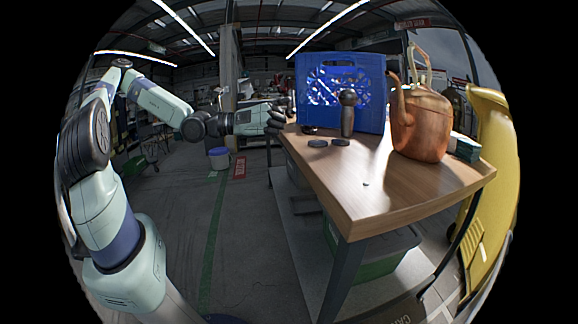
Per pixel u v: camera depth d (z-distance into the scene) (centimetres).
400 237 63.0
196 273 100.8
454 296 57.3
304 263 85.0
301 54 55.7
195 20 317.3
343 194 23.0
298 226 111.2
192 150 365.5
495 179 46.2
